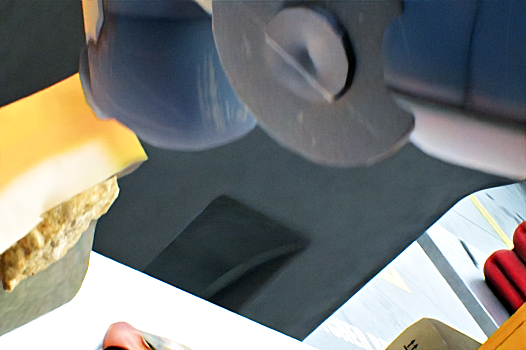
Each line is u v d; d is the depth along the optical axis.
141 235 1.724
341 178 1.801
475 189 1.948
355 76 0.085
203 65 0.113
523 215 7.572
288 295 1.921
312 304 1.957
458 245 2.836
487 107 0.079
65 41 1.637
